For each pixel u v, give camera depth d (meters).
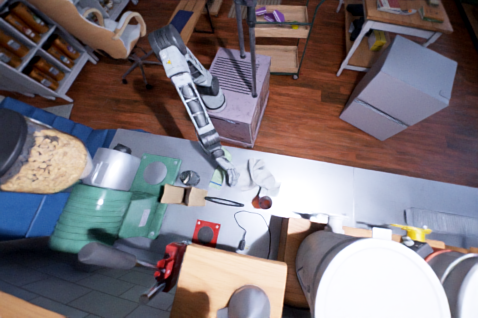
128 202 0.558
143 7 2.629
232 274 0.337
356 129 1.871
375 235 0.310
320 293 0.275
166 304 0.420
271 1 2.610
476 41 2.292
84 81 2.146
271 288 0.329
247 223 0.739
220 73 1.358
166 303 0.424
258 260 0.347
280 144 1.821
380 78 1.266
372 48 1.974
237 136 1.534
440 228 0.701
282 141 1.832
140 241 0.718
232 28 2.418
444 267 0.337
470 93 2.031
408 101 1.280
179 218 0.747
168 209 0.760
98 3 2.080
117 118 1.951
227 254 0.350
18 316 0.106
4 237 0.392
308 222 0.552
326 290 0.276
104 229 0.473
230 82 1.326
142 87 2.092
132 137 0.878
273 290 0.328
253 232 0.727
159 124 1.917
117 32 1.428
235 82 1.324
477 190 0.768
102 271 0.501
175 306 0.320
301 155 1.779
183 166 0.825
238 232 0.727
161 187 0.761
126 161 0.539
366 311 0.268
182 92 0.618
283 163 0.824
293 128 1.881
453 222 0.707
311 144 1.818
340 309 0.270
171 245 0.439
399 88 1.241
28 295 0.333
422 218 0.729
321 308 0.268
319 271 0.318
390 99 1.359
